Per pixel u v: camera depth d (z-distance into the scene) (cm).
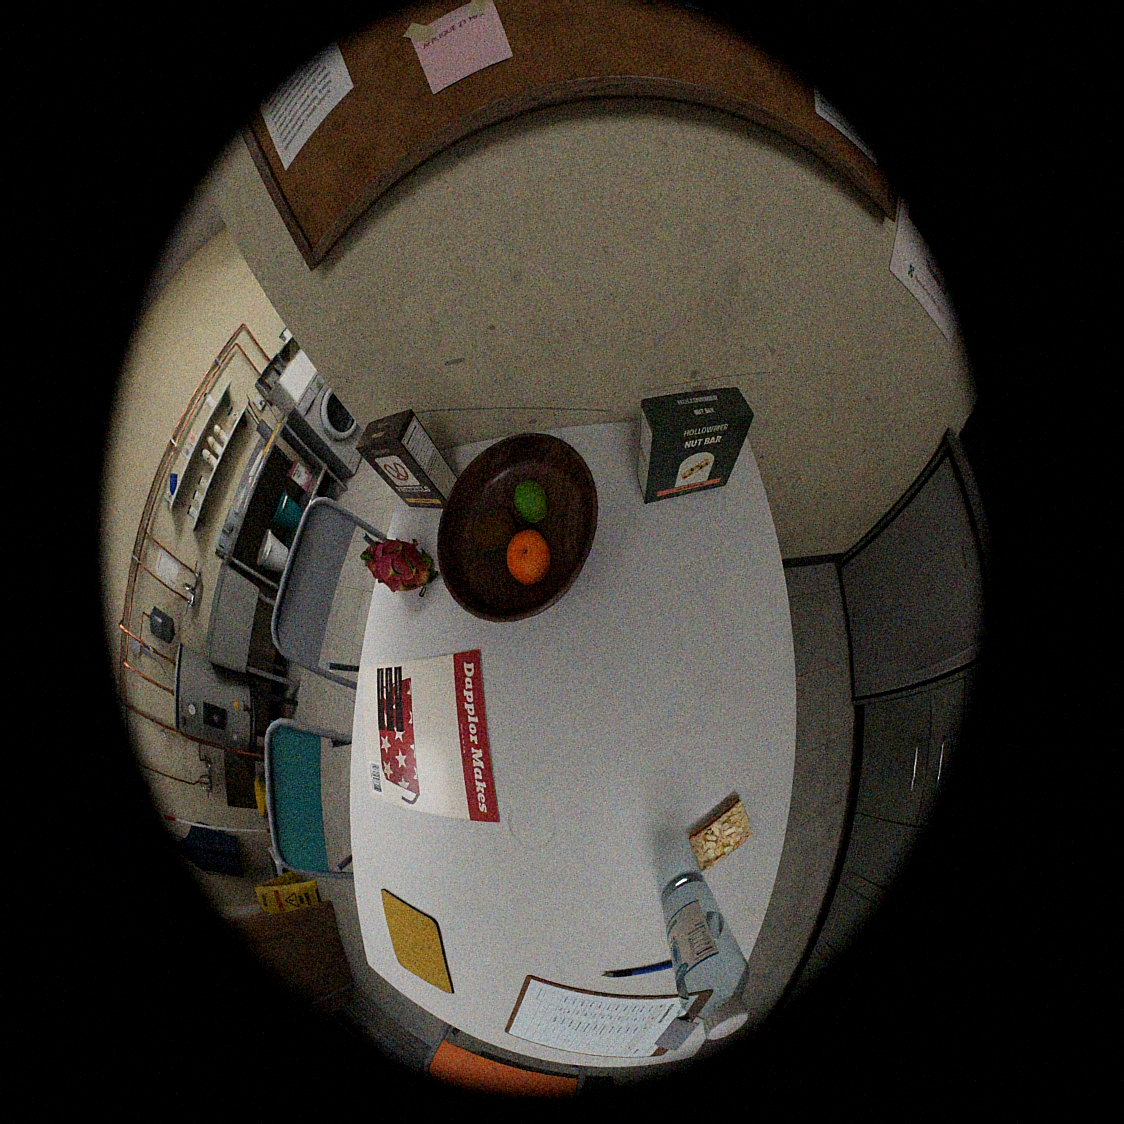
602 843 21.7
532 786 26.7
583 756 27.0
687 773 22.6
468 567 38.2
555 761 27.5
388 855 24.0
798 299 17.7
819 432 32.8
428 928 16.9
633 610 32.3
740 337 26.8
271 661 134.8
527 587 35.8
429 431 51.0
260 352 109.8
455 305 30.0
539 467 41.6
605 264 24.5
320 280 21.4
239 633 83.9
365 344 33.1
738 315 24.4
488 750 29.4
